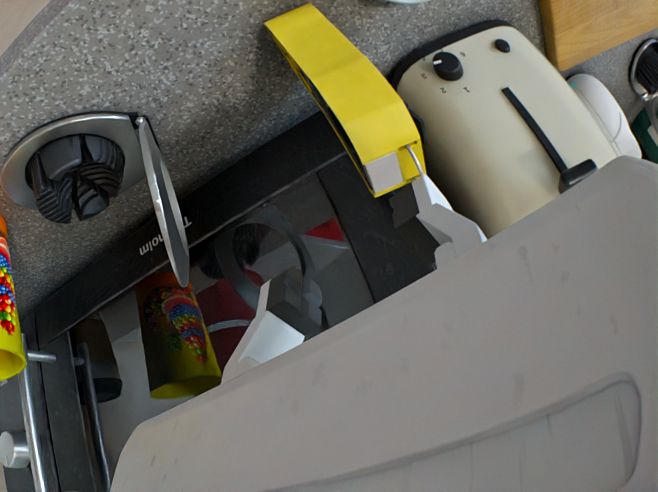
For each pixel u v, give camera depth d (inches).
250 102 11.39
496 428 2.03
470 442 2.23
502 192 7.81
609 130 7.40
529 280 2.09
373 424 2.98
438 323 2.78
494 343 2.25
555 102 6.17
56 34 8.08
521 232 2.26
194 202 14.01
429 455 2.48
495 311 2.32
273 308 5.86
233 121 12.09
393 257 9.60
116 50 8.95
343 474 3.03
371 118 6.50
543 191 6.89
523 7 6.21
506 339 2.16
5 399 20.50
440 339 2.71
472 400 2.26
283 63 9.99
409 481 2.54
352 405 3.26
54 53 8.61
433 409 2.53
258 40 9.16
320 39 7.31
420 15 7.84
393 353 3.09
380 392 3.05
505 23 6.83
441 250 3.38
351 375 3.42
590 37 5.41
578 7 4.49
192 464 4.96
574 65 7.11
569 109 5.91
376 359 3.24
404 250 9.41
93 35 8.36
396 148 6.73
